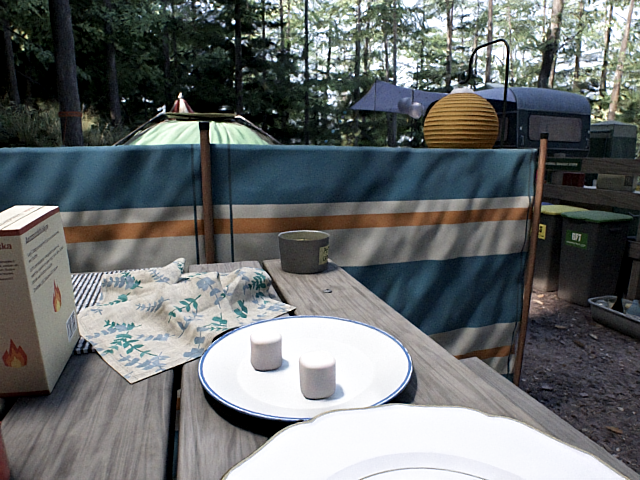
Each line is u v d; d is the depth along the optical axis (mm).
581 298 2582
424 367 401
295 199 1034
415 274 1204
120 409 329
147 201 950
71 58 5750
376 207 1122
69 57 5725
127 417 319
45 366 339
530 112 8200
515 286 1318
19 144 6441
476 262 1248
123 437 295
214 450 285
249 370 389
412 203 1149
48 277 360
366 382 369
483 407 335
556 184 3217
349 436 275
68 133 5867
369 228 1125
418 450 265
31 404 330
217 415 325
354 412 296
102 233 928
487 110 1434
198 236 995
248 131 1906
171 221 975
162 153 936
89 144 8100
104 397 345
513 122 8268
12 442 283
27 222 326
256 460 248
